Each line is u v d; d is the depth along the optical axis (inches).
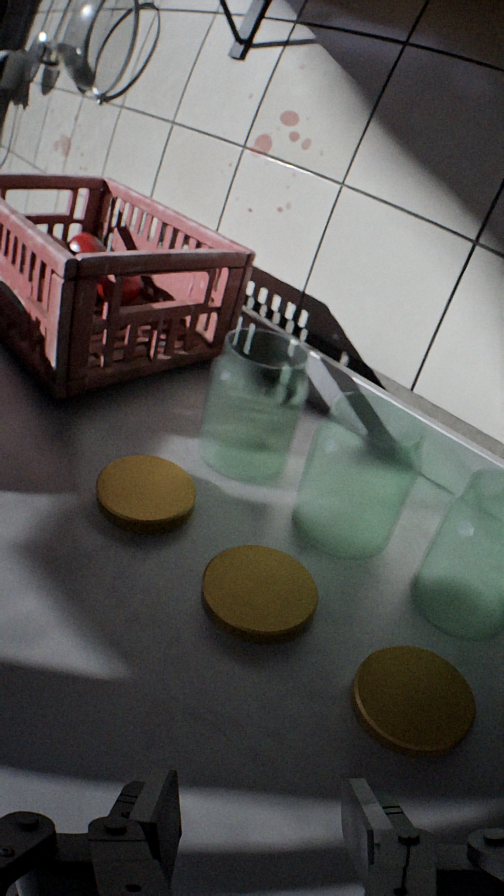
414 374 18.55
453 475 17.60
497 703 10.62
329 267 18.50
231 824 5.77
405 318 18.09
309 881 5.50
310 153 17.54
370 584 12.33
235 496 12.68
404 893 2.39
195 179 19.54
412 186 16.72
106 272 11.07
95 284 10.90
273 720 7.91
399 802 7.53
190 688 7.56
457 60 15.01
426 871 2.67
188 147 19.26
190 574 9.80
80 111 21.25
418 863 3.01
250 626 9.07
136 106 19.71
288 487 14.09
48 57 18.03
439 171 16.31
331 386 18.22
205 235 16.83
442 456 17.54
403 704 9.15
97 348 14.02
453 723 9.22
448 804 7.86
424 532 15.21
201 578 9.88
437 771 8.45
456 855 3.44
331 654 9.92
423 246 17.19
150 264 12.47
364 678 9.31
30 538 7.93
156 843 2.68
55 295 10.03
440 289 17.41
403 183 16.79
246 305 20.38
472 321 17.38
